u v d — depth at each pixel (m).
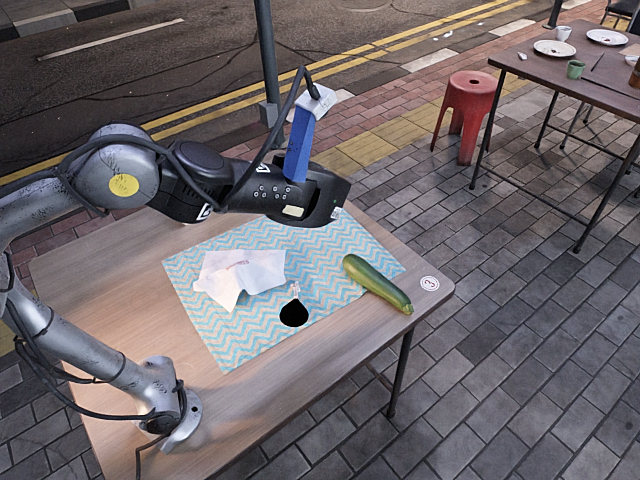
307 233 1.113
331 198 0.589
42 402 1.583
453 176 2.478
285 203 0.533
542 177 2.447
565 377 1.592
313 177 0.551
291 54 3.775
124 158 0.381
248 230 1.128
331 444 1.453
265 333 0.905
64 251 1.097
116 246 1.104
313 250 1.070
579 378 1.586
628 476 1.343
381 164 2.578
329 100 0.482
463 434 1.460
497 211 2.255
